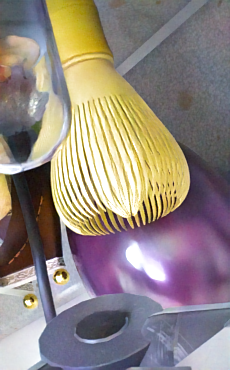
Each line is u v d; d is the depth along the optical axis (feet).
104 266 1.124
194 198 1.115
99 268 1.131
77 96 0.976
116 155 0.916
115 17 1.296
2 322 1.876
